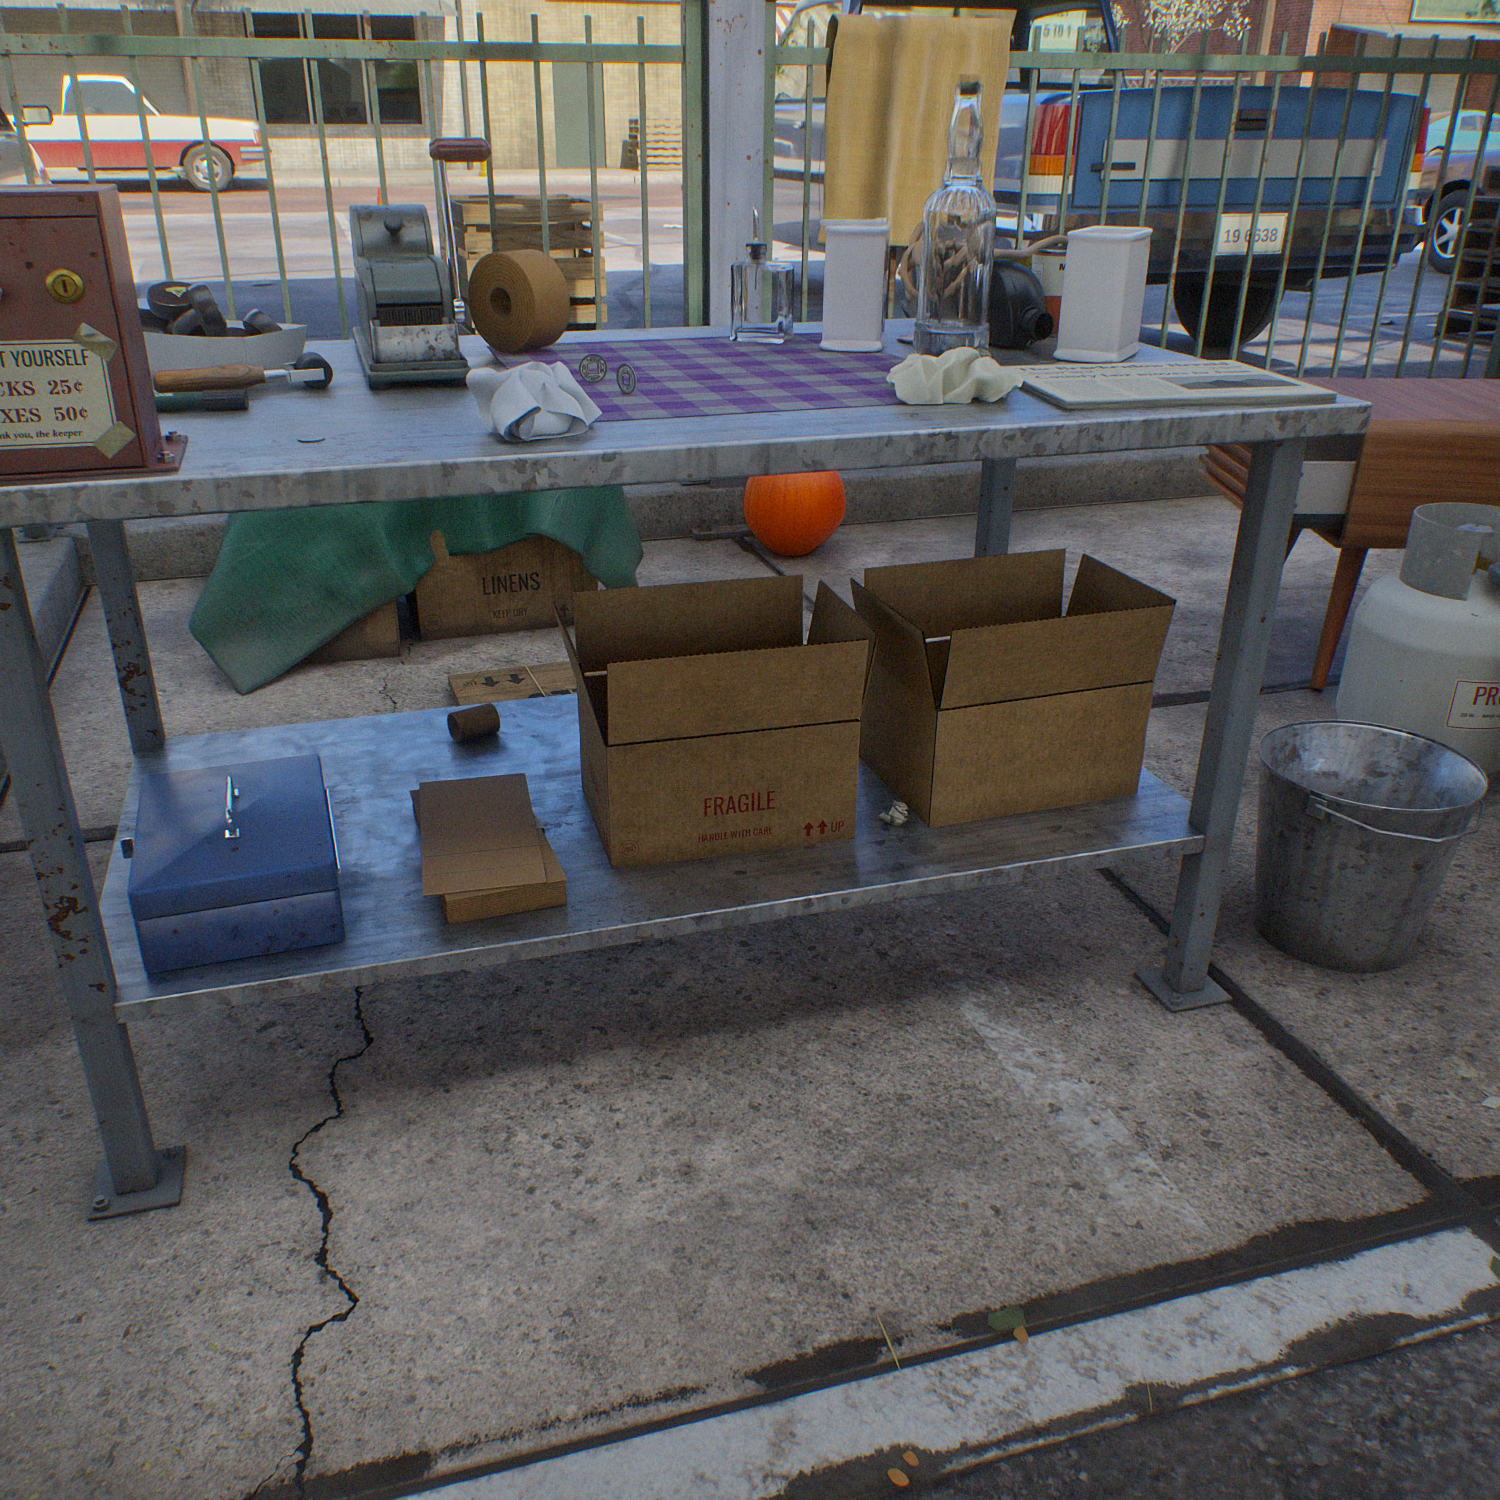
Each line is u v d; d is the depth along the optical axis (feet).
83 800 7.399
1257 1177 4.769
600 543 9.400
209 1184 4.729
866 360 5.377
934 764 5.332
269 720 8.393
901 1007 5.682
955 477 12.684
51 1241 4.487
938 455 4.224
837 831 5.336
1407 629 7.164
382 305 4.948
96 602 10.447
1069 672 5.335
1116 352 5.293
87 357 3.492
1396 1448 3.790
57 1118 5.040
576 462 3.906
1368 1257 4.433
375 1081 5.238
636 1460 3.755
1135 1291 4.303
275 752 6.099
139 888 4.384
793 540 11.291
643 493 11.904
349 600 9.076
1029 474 12.894
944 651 5.975
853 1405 3.918
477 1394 3.950
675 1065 5.330
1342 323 13.490
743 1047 5.435
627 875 5.108
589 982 5.844
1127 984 5.837
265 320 5.039
